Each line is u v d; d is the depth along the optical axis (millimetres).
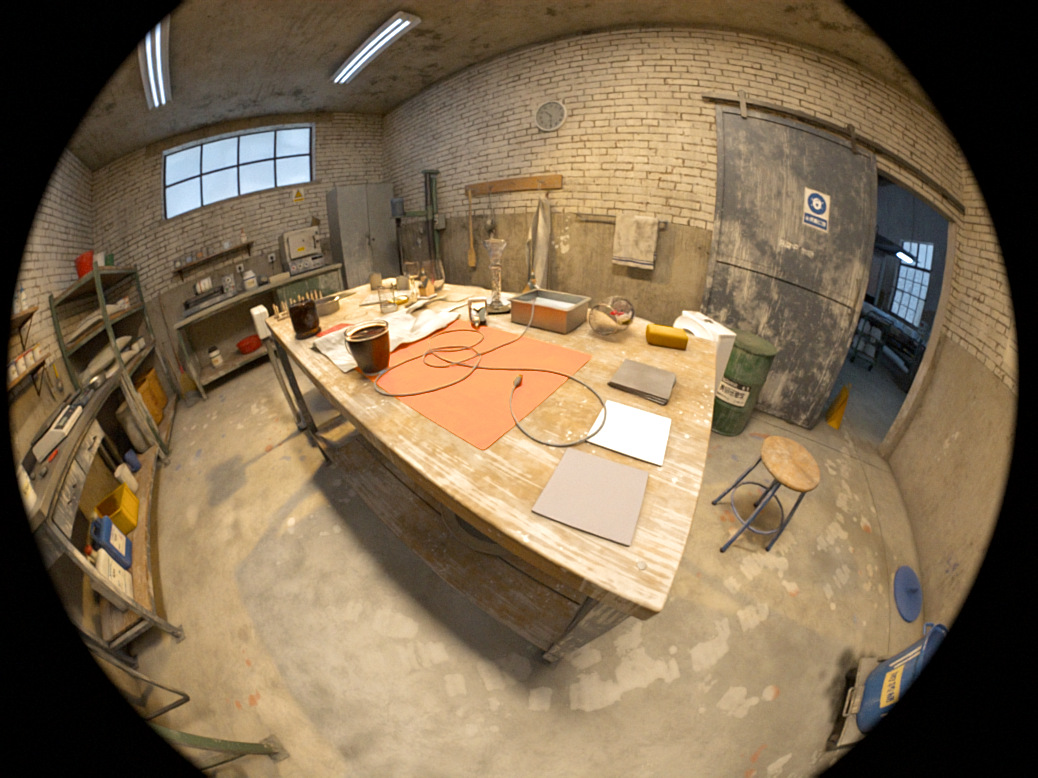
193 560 613
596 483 284
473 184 2421
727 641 531
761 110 797
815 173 770
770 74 559
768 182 1038
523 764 276
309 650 522
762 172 1030
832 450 1200
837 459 1118
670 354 565
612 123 1487
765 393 1621
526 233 2382
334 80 1355
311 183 2429
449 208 2756
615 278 2098
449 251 3030
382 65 1412
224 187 1639
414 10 729
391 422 379
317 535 967
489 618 755
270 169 2008
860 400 1656
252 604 588
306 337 676
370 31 848
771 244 1222
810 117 554
